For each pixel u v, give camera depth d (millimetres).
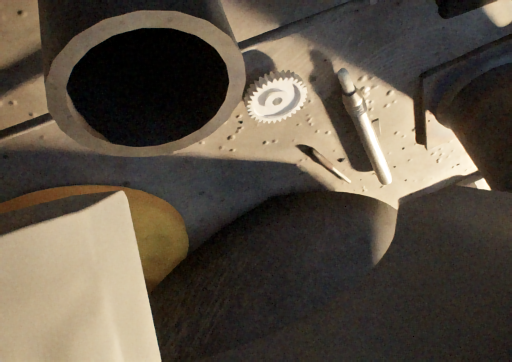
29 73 228
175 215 339
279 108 278
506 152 290
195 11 141
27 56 221
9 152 262
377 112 328
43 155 271
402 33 277
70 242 87
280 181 360
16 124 249
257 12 238
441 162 408
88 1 137
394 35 276
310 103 302
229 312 328
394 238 60
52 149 270
